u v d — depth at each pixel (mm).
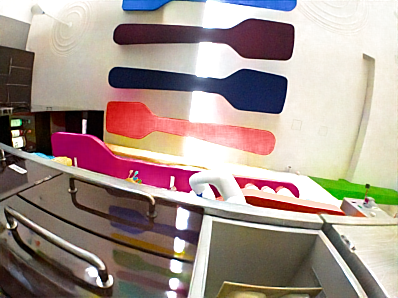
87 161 1607
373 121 2150
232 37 2042
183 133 2490
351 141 2473
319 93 2244
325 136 2369
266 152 2238
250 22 1928
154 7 2103
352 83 2095
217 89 2260
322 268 264
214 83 2250
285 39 1840
